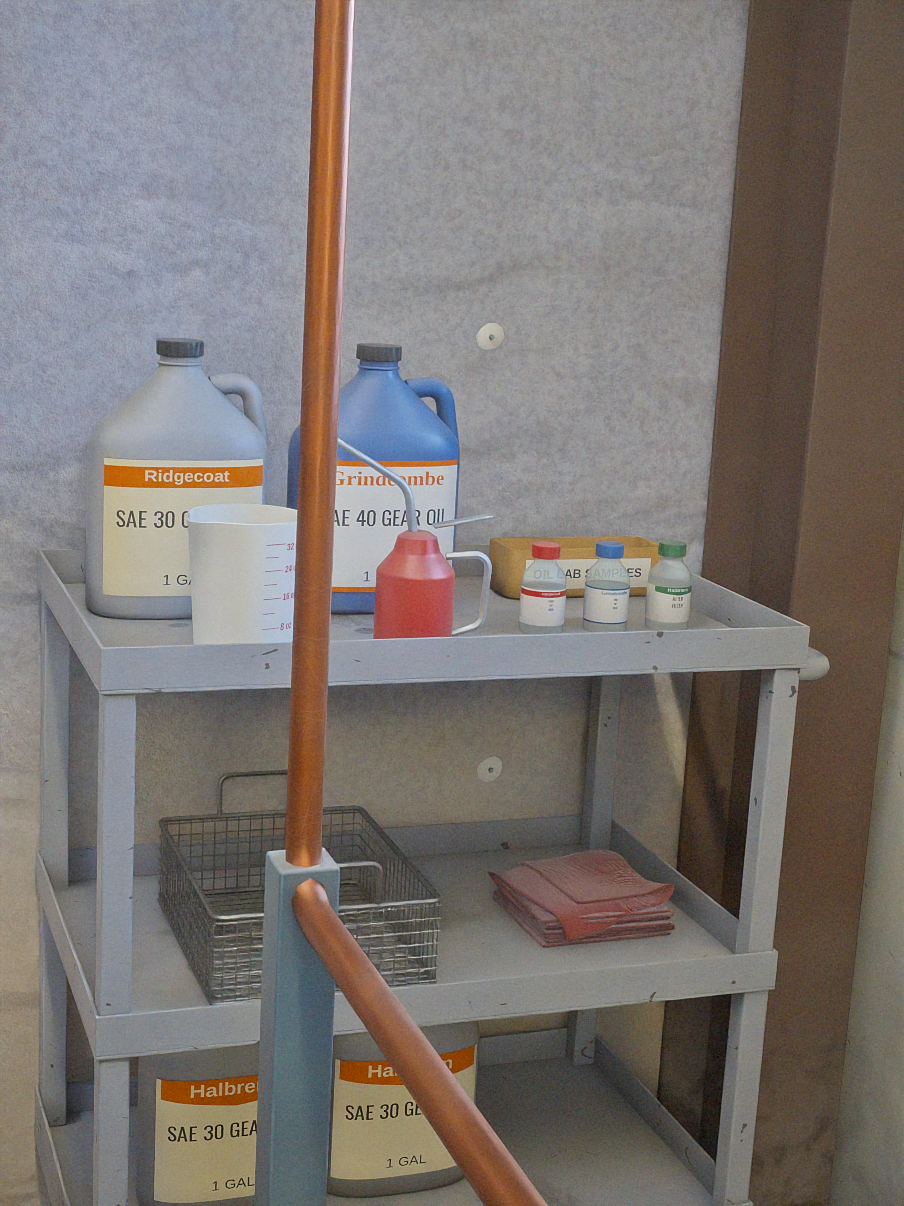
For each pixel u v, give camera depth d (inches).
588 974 75.02
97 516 75.62
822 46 86.87
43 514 82.44
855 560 86.01
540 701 93.28
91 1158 84.19
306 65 82.33
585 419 90.33
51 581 77.43
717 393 92.04
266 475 77.84
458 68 84.37
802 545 84.87
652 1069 100.18
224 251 82.65
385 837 82.39
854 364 83.66
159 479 75.13
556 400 89.69
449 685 91.23
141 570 75.79
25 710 84.33
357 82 82.90
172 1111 78.05
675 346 91.18
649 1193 83.85
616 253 88.95
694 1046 100.15
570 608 83.11
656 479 92.27
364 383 78.59
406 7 82.84
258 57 81.34
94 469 75.37
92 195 80.16
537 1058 96.30
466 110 84.92
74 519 82.96
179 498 75.56
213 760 87.82
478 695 91.86
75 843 86.44
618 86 87.12
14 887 85.86
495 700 92.17
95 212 80.35
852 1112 94.11
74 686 84.81
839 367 83.44
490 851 92.54
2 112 78.15
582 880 85.12
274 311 84.24
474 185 85.81
